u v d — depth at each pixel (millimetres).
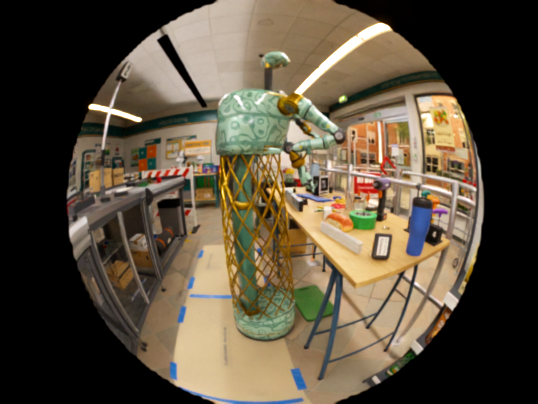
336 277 584
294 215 963
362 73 3251
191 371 567
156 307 1095
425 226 426
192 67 2964
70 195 1309
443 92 1459
